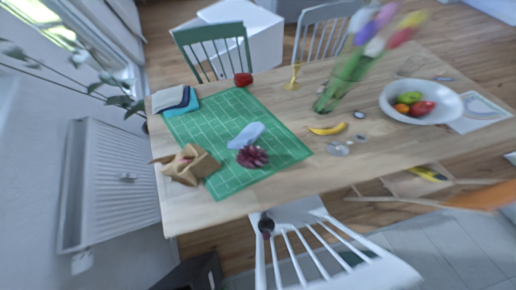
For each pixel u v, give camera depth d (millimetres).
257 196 510
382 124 613
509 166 1244
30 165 550
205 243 1074
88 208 566
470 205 466
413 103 578
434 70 731
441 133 589
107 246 672
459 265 985
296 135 603
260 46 1396
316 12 764
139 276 748
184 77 1776
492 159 1272
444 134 587
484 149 1310
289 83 700
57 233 542
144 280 763
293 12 1799
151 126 639
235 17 1356
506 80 1627
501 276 957
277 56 1628
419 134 590
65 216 546
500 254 1004
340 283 345
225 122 633
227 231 1102
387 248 1034
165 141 607
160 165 565
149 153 1054
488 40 1908
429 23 2090
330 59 783
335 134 600
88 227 541
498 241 1034
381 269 344
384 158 553
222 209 496
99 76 685
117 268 673
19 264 441
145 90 1704
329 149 568
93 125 732
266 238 447
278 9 1731
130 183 794
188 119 645
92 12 1313
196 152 538
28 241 474
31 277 451
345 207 1148
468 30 2003
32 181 538
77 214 574
